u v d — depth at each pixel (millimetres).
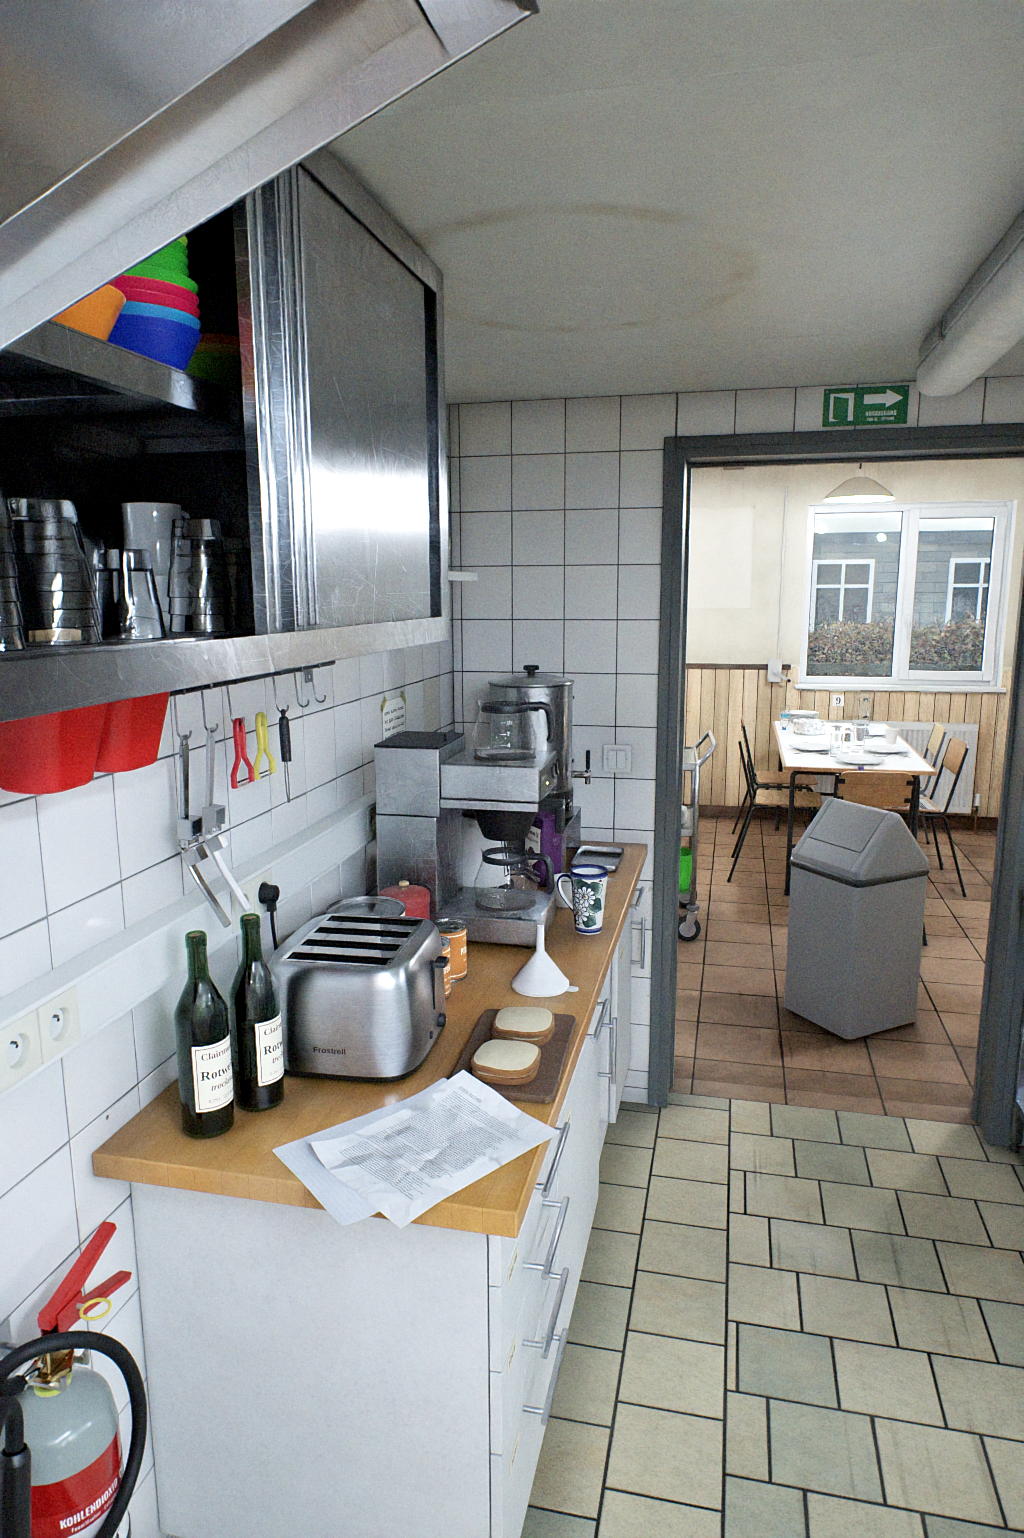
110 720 1183
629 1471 1878
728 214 1449
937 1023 3789
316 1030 1567
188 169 414
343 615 1303
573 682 2754
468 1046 1675
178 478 1534
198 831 1540
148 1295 1516
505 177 1314
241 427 1131
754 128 1178
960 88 1086
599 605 2942
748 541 6784
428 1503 1467
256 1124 1459
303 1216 1422
